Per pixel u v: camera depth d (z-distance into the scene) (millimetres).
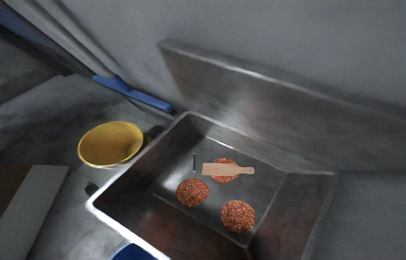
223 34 148
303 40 119
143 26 190
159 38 198
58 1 223
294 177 417
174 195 441
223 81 190
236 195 440
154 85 381
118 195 333
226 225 394
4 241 503
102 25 230
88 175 708
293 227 288
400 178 214
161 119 864
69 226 607
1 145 789
